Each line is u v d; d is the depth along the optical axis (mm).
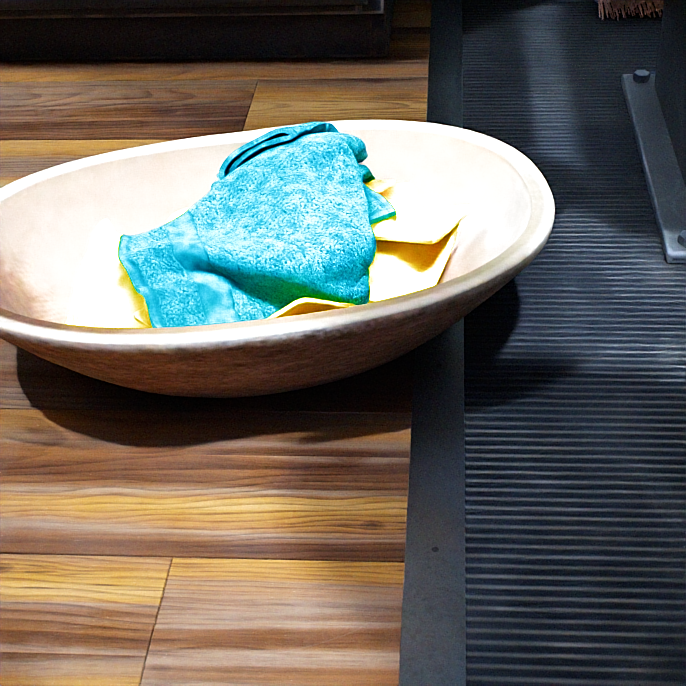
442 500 830
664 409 901
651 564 778
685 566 775
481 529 809
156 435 901
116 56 1466
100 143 1291
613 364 947
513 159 989
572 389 925
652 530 802
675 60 1184
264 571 786
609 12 1502
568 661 719
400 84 1380
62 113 1354
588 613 748
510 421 897
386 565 786
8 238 970
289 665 725
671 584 764
